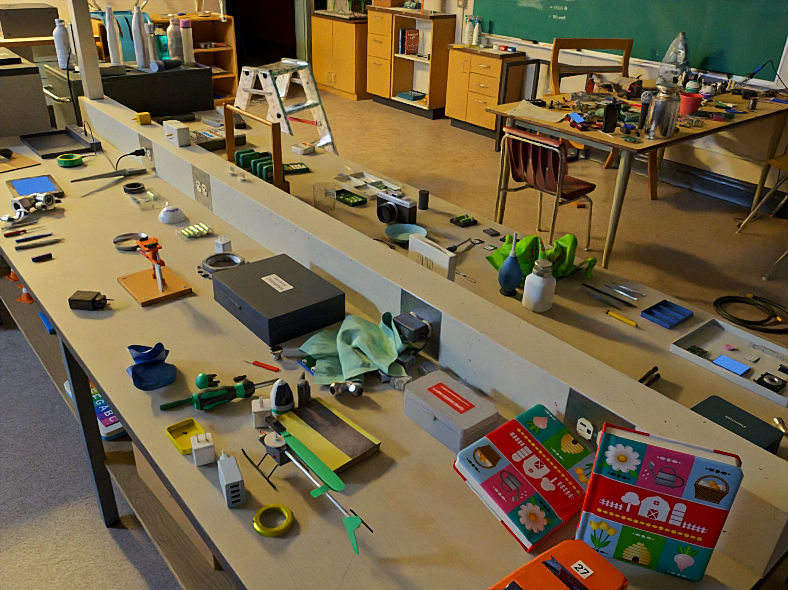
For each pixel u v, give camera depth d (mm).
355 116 6211
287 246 1678
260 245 1790
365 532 946
